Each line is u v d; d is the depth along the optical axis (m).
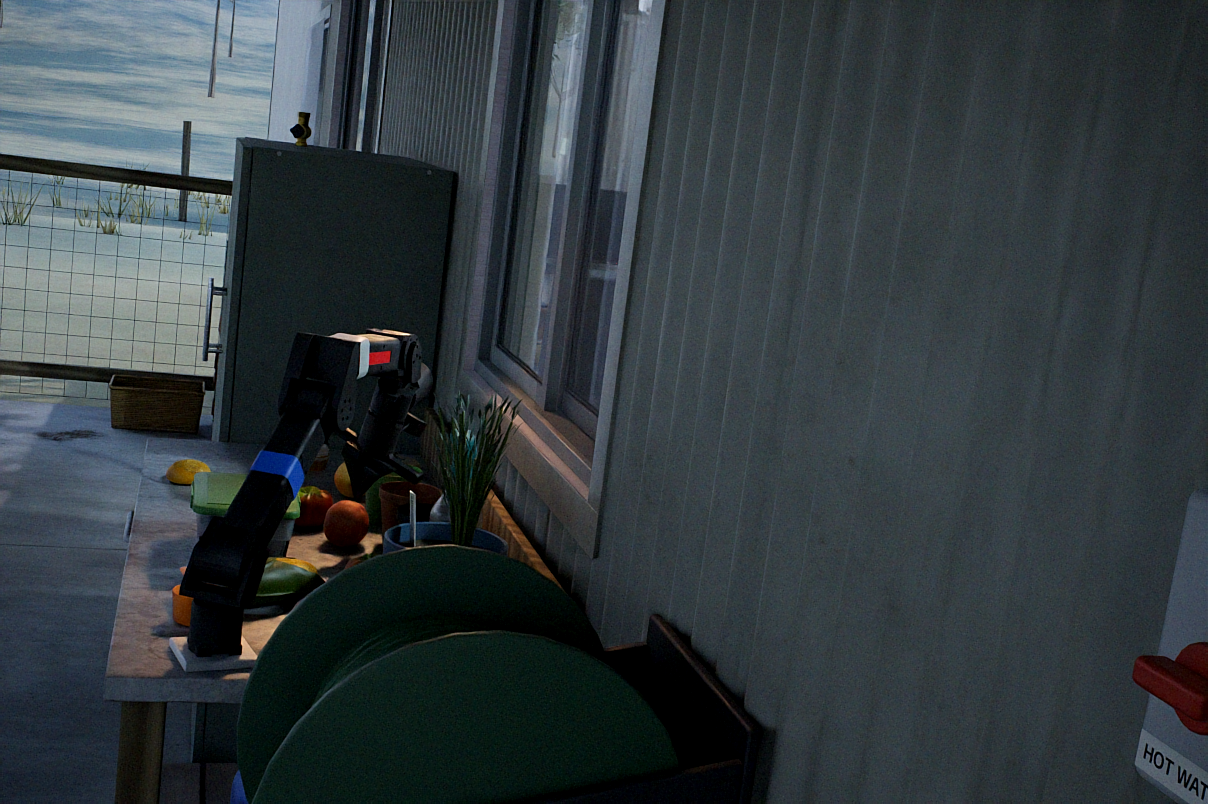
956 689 0.970
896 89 1.118
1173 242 0.780
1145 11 0.825
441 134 3.221
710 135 1.546
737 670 1.348
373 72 5.204
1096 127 0.853
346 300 2.981
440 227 3.003
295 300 2.953
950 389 1.008
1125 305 0.838
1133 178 0.834
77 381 7.708
